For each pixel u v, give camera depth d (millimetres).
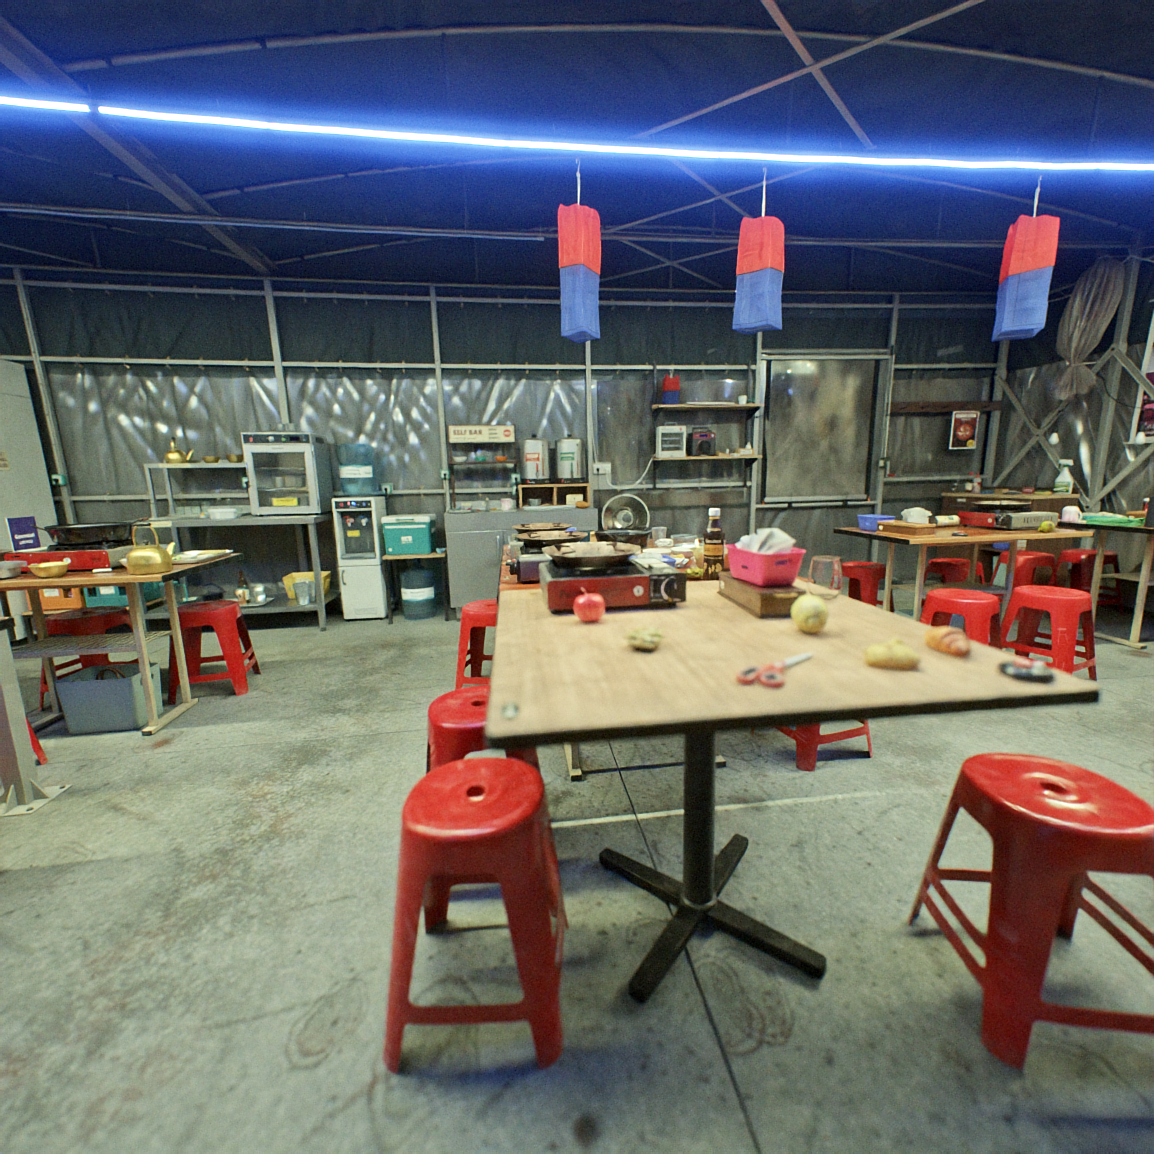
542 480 4350
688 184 3716
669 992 1177
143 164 2723
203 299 4117
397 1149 926
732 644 1087
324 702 2738
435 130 2419
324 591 4304
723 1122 951
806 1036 1087
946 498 5095
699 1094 991
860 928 1332
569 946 1293
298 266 4173
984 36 2589
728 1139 928
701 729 766
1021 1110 971
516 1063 1047
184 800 1933
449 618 4317
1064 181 3473
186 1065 1069
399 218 3677
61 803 1946
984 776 1152
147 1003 1196
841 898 1423
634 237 3510
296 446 3944
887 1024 1109
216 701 2790
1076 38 2556
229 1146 942
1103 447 4215
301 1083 1028
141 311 4090
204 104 2480
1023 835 1029
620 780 1976
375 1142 937
